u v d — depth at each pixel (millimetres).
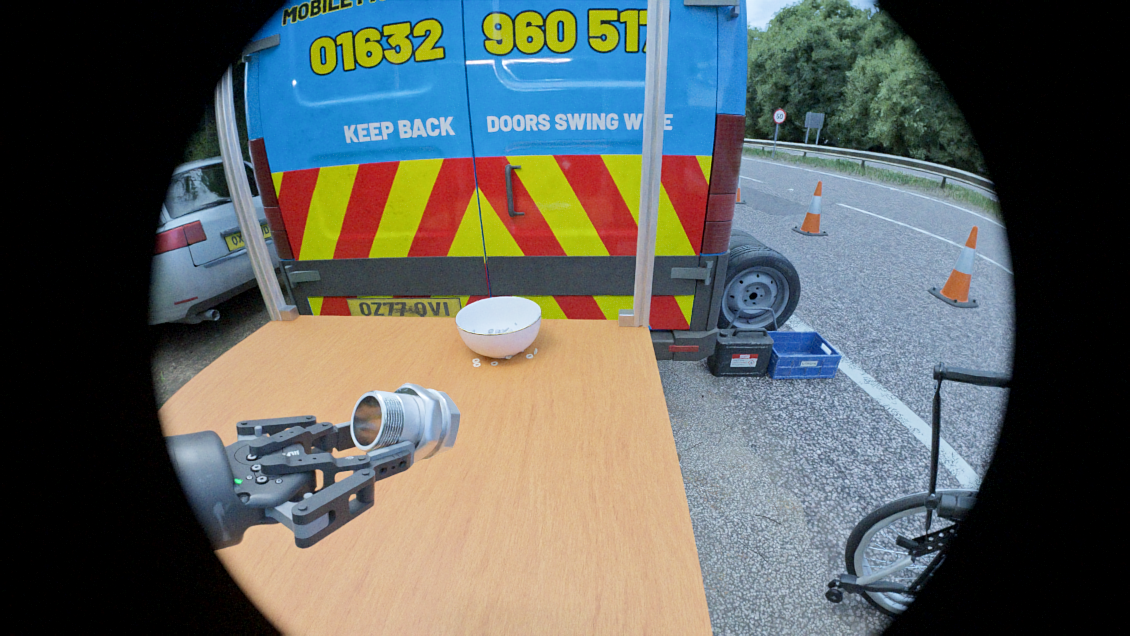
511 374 823
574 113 1276
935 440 706
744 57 1201
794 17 37071
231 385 774
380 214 1457
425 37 1183
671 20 1143
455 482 569
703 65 1196
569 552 470
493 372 831
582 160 1355
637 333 981
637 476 579
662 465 597
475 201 1422
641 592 422
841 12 31628
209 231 2373
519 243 1495
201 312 2463
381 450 267
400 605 401
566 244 1493
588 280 1550
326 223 1474
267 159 1346
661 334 1669
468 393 765
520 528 501
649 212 879
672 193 1394
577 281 1554
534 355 891
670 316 1632
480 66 1212
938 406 685
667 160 1341
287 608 374
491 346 808
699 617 392
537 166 1368
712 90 1229
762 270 2348
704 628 381
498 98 1256
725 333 2152
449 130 1305
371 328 1019
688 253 1500
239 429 249
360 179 1393
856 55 32246
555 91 1245
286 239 1492
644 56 1202
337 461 240
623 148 1333
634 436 655
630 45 1189
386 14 1149
